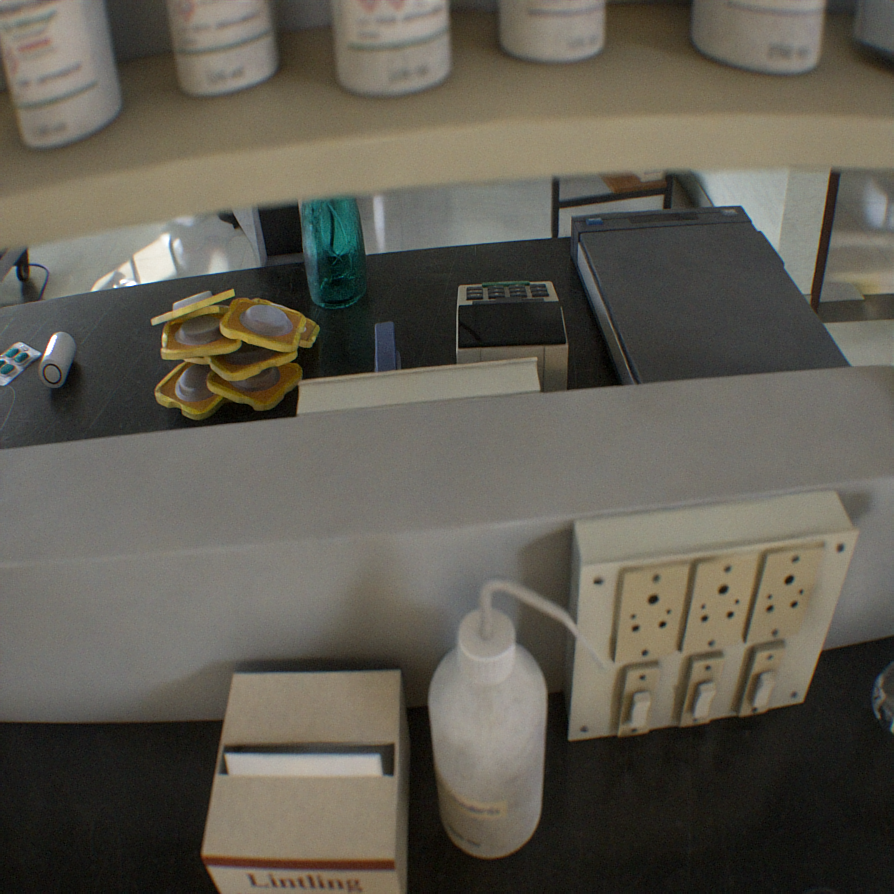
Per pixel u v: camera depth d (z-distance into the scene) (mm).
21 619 556
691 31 351
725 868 517
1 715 619
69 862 539
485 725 466
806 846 519
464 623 471
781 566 507
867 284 2721
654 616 523
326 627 574
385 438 597
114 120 335
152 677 596
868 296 2665
